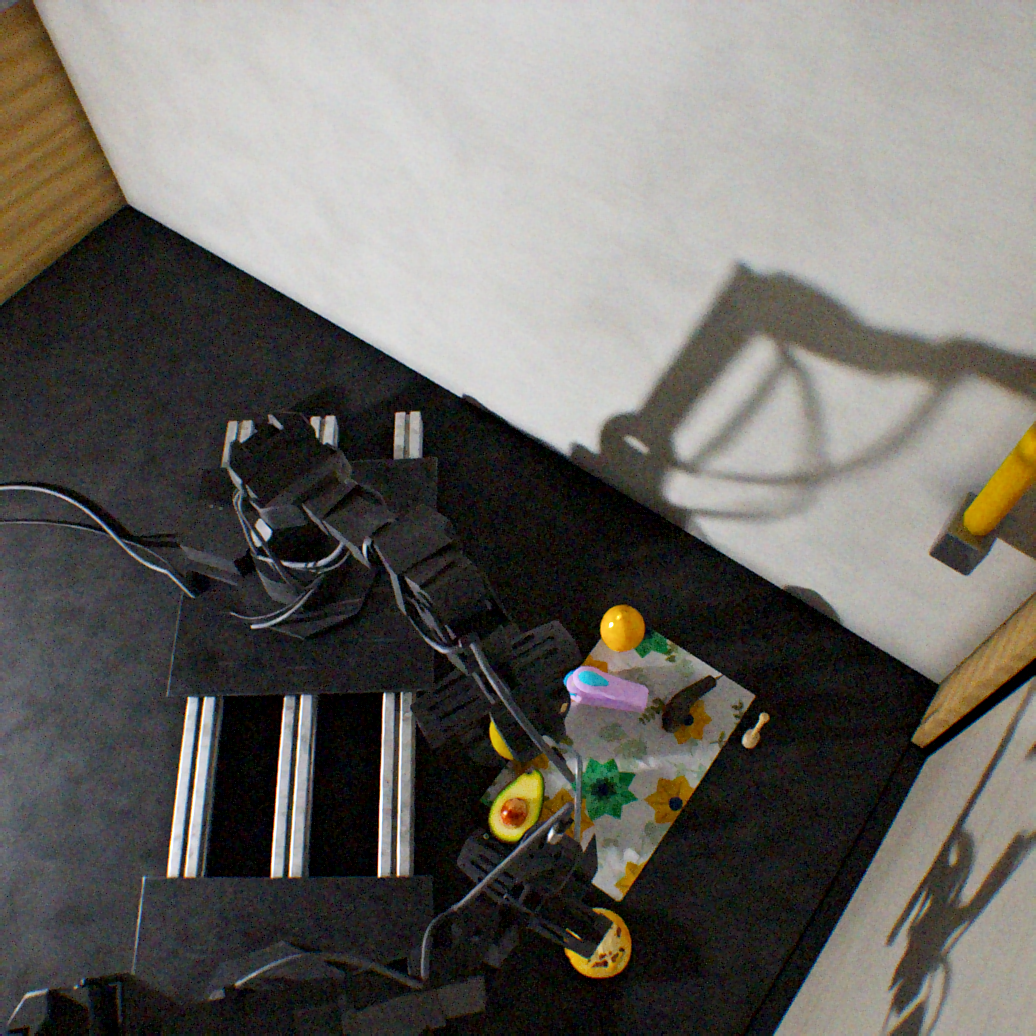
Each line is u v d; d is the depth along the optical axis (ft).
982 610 3.601
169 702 4.269
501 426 5.001
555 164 3.258
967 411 2.903
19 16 4.691
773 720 4.158
